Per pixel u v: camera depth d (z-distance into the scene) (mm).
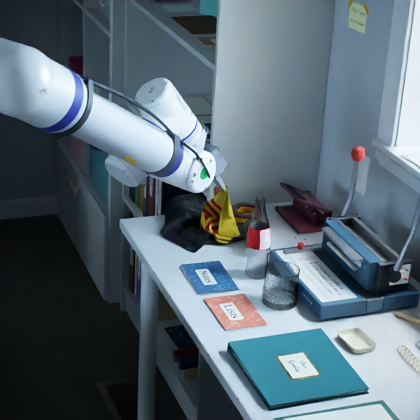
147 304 2868
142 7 3401
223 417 3321
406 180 2556
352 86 2808
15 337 3858
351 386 2121
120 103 3787
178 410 3490
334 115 2926
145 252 2658
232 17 2761
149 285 2843
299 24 2839
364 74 2739
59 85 1913
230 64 2816
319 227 2813
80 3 4090
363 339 2314
